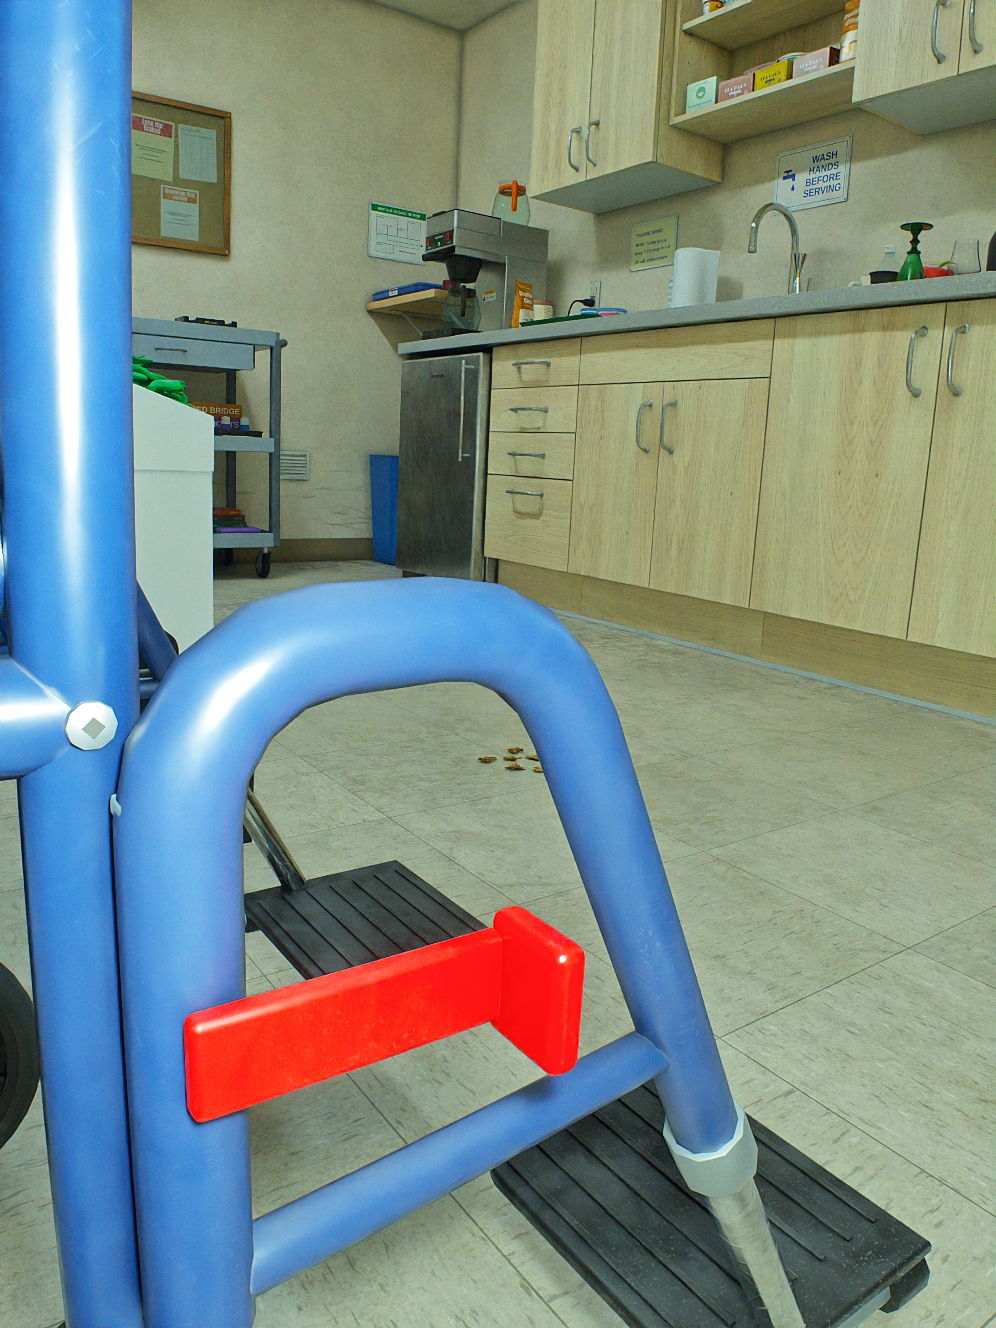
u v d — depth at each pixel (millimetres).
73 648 159
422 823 1317
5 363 150
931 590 2018
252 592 3292
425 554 3621
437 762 1580
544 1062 185
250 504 4066
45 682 158
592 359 2833
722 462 2461
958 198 2459
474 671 194
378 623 174
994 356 1863
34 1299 541
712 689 2192
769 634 2463
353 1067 178
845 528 2179
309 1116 720
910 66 2201
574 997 183
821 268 2822
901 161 2579
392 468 4144
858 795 1514
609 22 3004
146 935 159
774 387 2307
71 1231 182
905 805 1476
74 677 160
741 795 1490
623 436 2753
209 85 3629
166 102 3531
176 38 3524
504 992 195
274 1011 165
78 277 147
